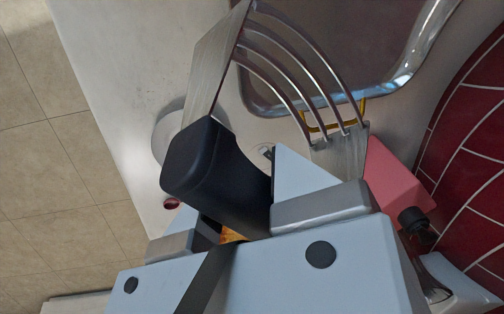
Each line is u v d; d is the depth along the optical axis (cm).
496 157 35.8
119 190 167.3
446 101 39.6
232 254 7.6
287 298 5.9
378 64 36.6
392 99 40.3
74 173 158.0
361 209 6.6
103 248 202.5
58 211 176.8
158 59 36.0
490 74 35.5
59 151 148.3
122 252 206.4
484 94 35.9
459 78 37.8
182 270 8.6
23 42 112.7
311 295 5.5
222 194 9.2
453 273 42.7
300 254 6.3
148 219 55.2
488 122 35.8
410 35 34.2
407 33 34.1
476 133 36.9
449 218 42.4
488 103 35.7
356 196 6.9
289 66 36.8
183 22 33.3
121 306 9.7
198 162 8.5
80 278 226.2
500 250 38.0
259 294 6.4
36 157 150.2
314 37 34.4
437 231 45.2
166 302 8.3
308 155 46.6
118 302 10.0
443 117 40.3
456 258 42.9
